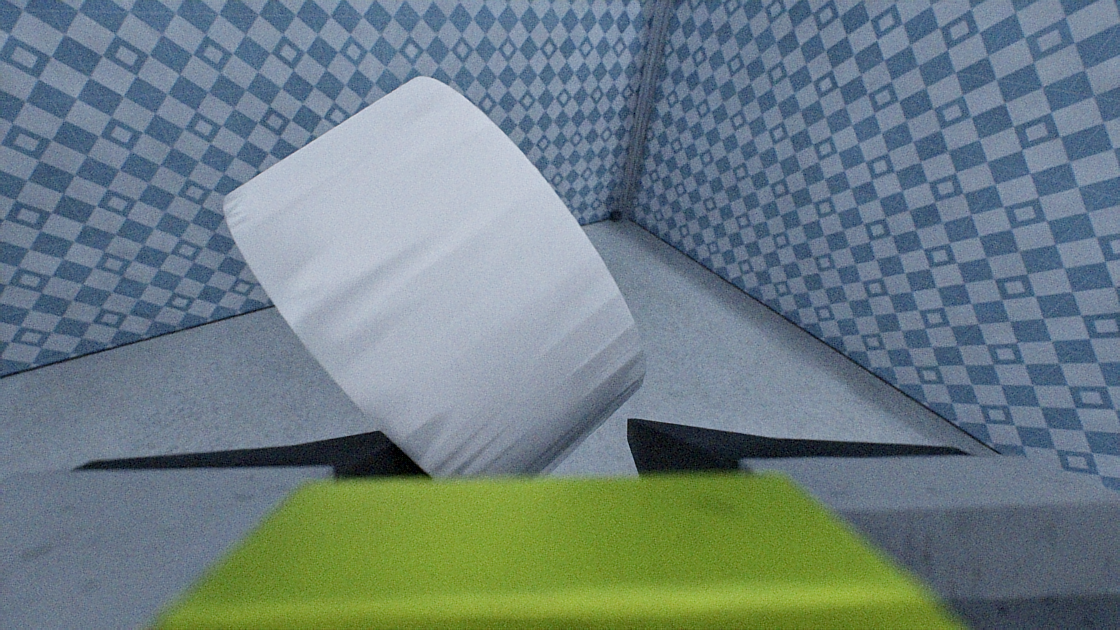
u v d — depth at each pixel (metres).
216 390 0.480
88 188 0.426
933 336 0.499
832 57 0.500
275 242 0.072
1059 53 0.361
